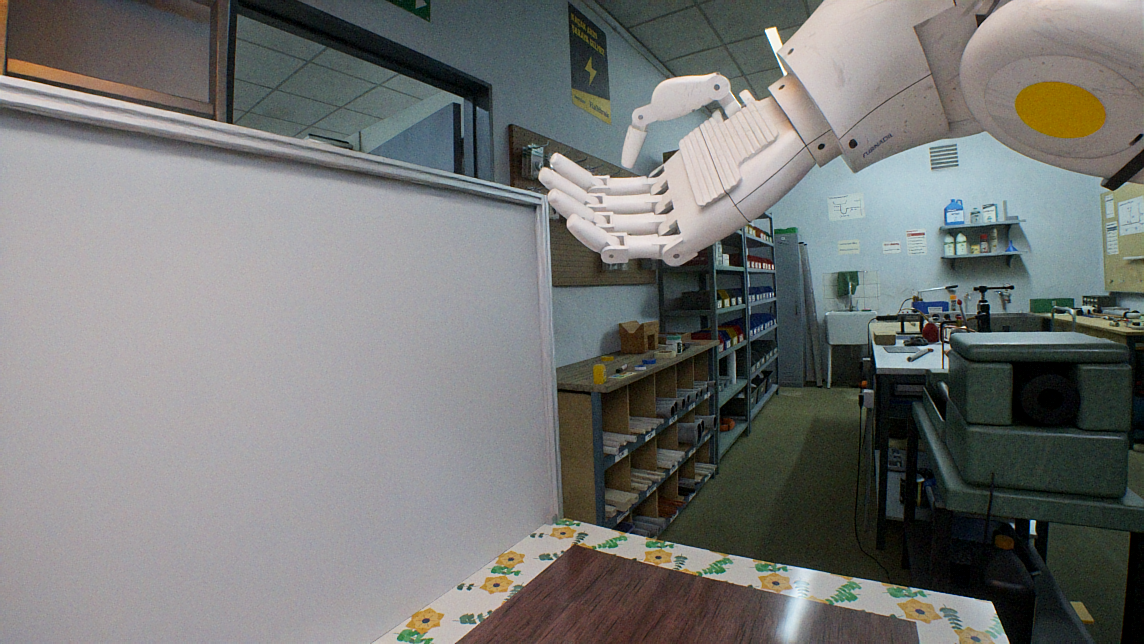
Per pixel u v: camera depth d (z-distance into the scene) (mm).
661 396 2465
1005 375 929
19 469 286
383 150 2376
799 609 557
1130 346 2475
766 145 234
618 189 312
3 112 284
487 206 769
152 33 882
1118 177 145
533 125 2065
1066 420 843
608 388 1674
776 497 2515
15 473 284
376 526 558
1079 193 3907
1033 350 898
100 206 337
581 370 2034
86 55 787
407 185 628
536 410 862
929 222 4707
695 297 3076
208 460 401
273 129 4145
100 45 805
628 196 302
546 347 872
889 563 1757
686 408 2451
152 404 365
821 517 2223
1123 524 789
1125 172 142
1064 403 845
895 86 193
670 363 2168
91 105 320
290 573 458
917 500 1871
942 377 1535
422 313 646
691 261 3067
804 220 5497
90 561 316
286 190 482
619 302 2677
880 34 181
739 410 3835
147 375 363
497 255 786
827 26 198
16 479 284
